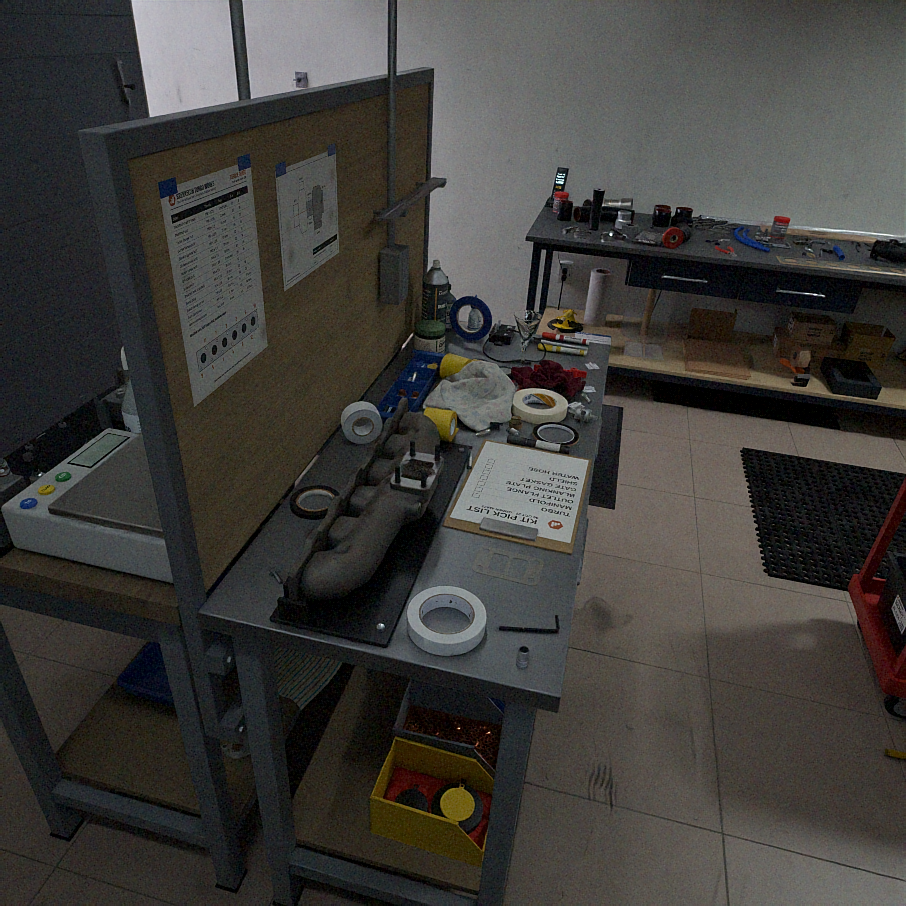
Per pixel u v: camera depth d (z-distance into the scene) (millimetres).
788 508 2884
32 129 2315
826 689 2113
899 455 3323
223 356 996
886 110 3393
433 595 1053
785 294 3199
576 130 3766
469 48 3692
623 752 1895
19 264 2358
